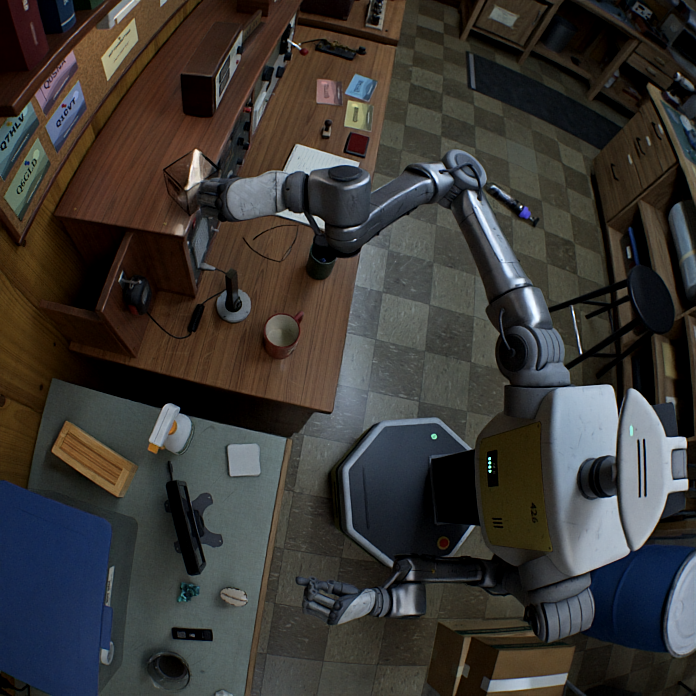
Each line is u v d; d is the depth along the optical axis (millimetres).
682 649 1041
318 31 1491
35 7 266
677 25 2225
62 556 607
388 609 787
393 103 2451
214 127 864
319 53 1439
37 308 798
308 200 631
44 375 880
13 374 735
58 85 584
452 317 2064
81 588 598
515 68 2945
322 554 1636
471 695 1210
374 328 1964
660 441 452
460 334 2046
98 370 1231
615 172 2299
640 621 1166
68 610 577
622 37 2554
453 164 810
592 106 3065
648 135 1958
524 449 703
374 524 1463
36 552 595
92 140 821
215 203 622
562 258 2349
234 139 1010
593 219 2535
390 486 1514
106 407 928
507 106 2712
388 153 2300
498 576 974
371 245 2090
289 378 1052
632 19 2350
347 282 1158
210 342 1037
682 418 1751
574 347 2178
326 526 1674
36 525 610
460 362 2003
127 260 785
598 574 1514
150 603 818
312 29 1490
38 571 584
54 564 598
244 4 990
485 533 822
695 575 1124
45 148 632
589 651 1689
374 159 1308
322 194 621
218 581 869
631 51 2441
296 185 620
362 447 1539
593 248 2446
